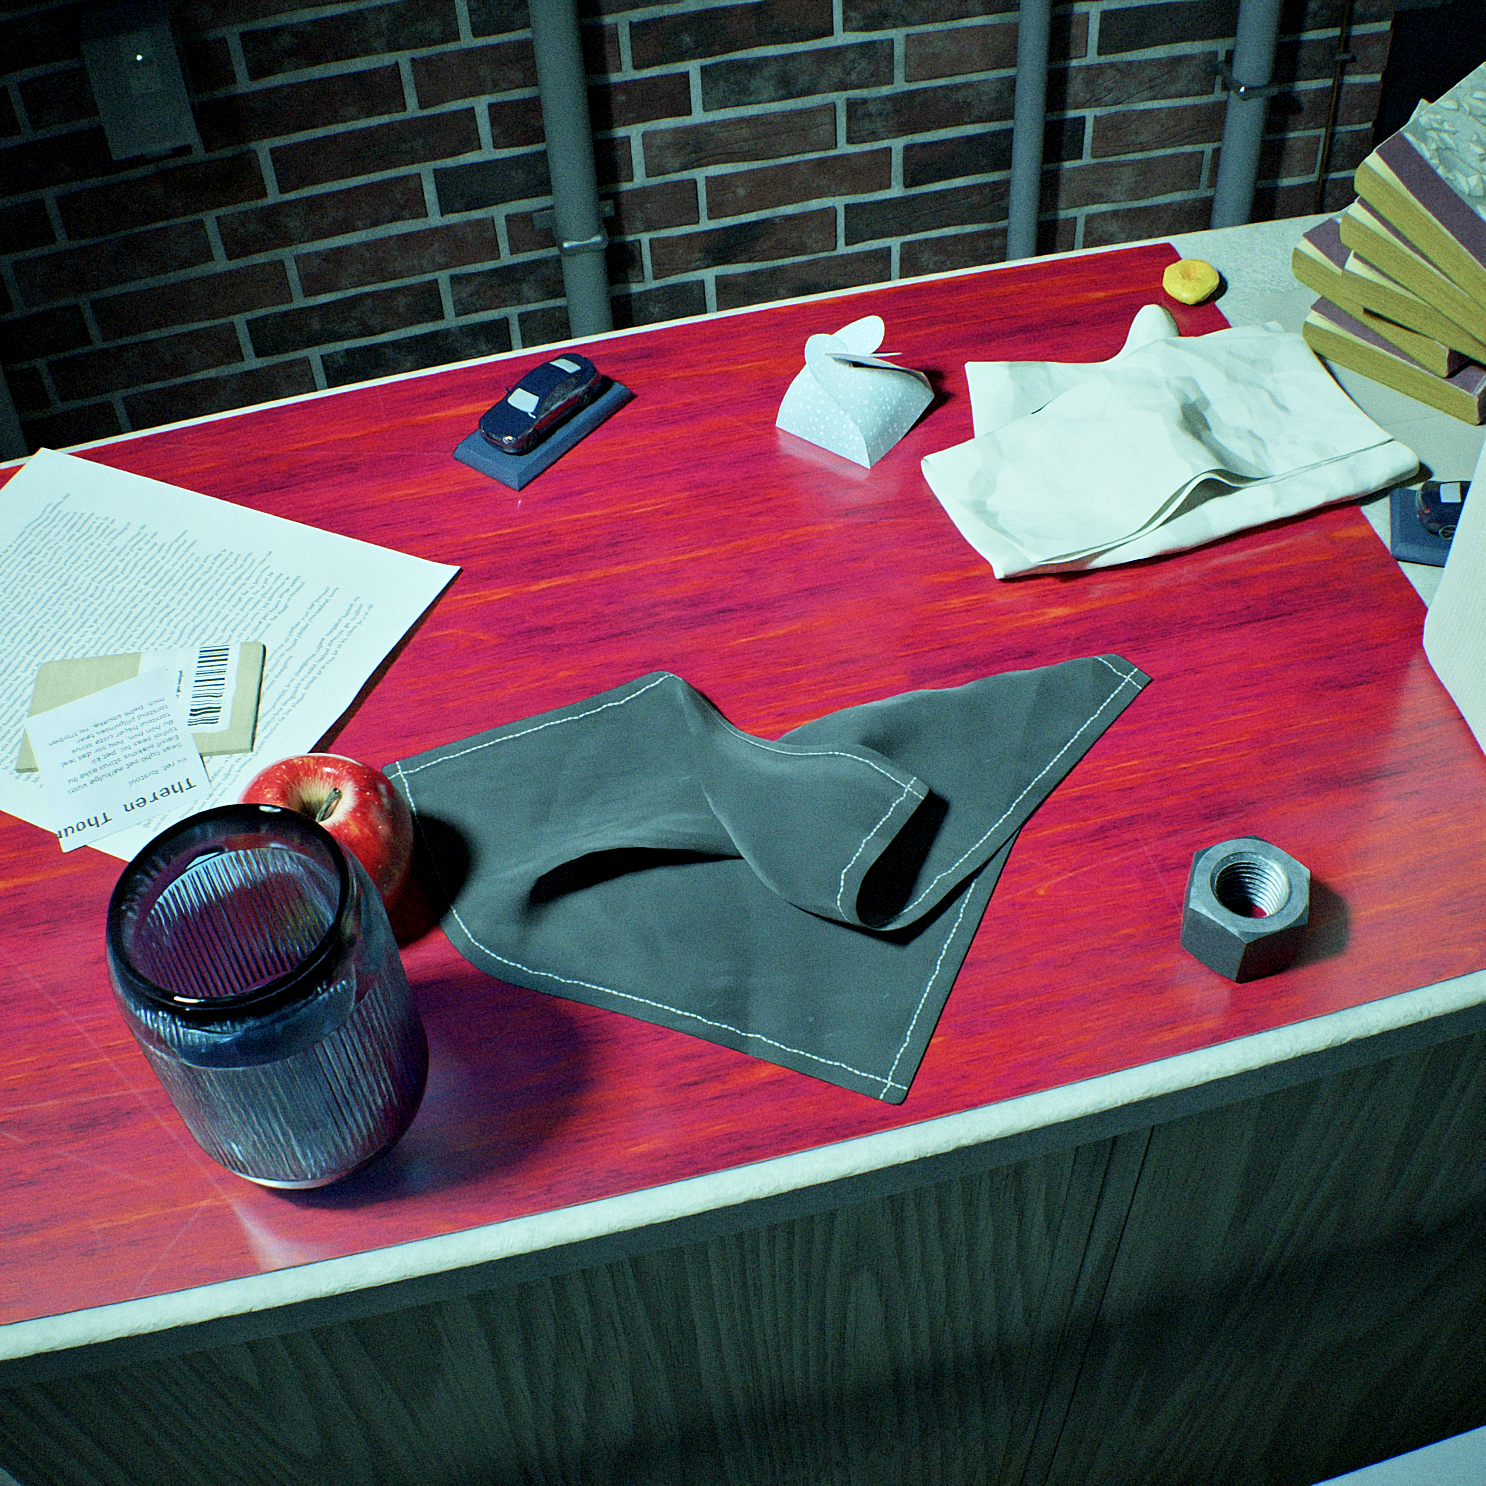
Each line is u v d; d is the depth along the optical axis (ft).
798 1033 2.412
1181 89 7.458
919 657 2.834
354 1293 2.240
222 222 6.895
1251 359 3.130
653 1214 2.271
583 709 2.794
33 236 6.710
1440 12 9.996
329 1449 2.767
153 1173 2.321
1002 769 2.675
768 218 7.507
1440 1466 2.935
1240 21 7.087
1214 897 2.391
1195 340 3.117
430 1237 2.255
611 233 7.376
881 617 2.893
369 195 6.976
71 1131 2.365
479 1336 2.566
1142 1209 2.790
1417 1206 3.119
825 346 3.102
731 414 3.229
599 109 6.938
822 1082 2.367
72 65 6.248
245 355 7.390
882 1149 2.309
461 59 6.627
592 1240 2.274
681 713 2.749
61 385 7.246
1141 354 3.075
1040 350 3.308
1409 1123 2.821
